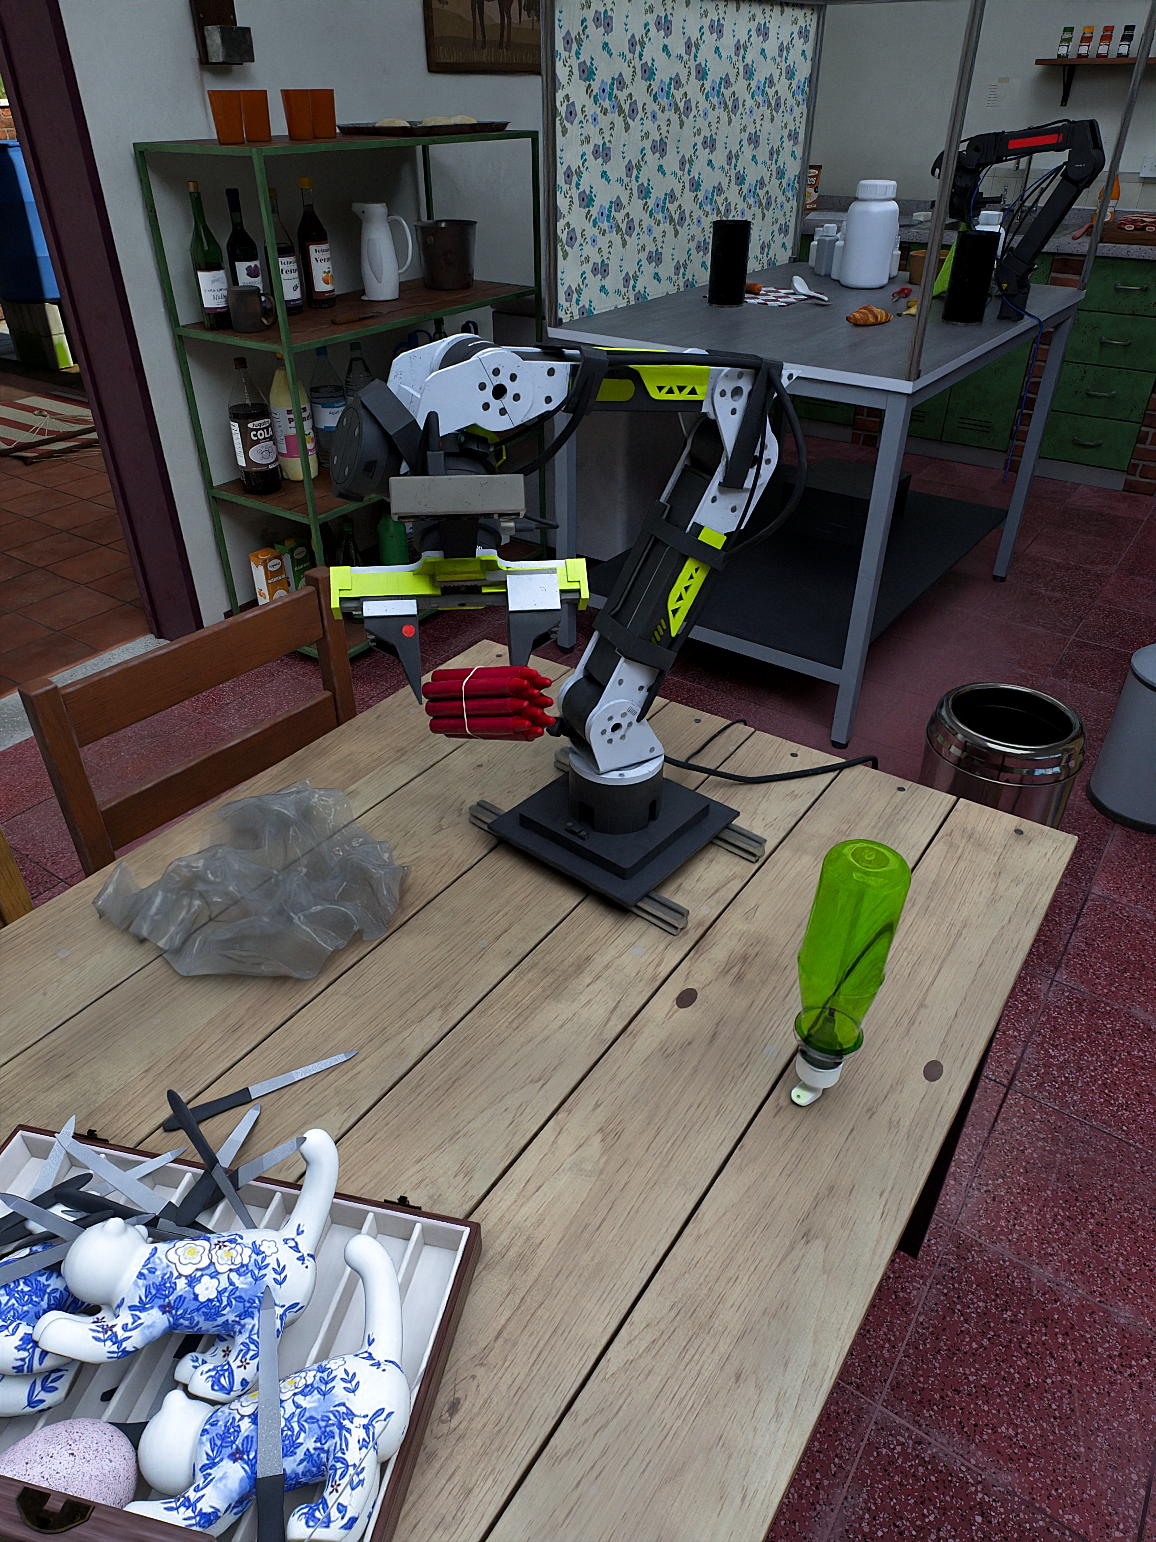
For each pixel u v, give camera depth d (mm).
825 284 3004
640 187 2611
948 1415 1288
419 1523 553
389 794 1120
